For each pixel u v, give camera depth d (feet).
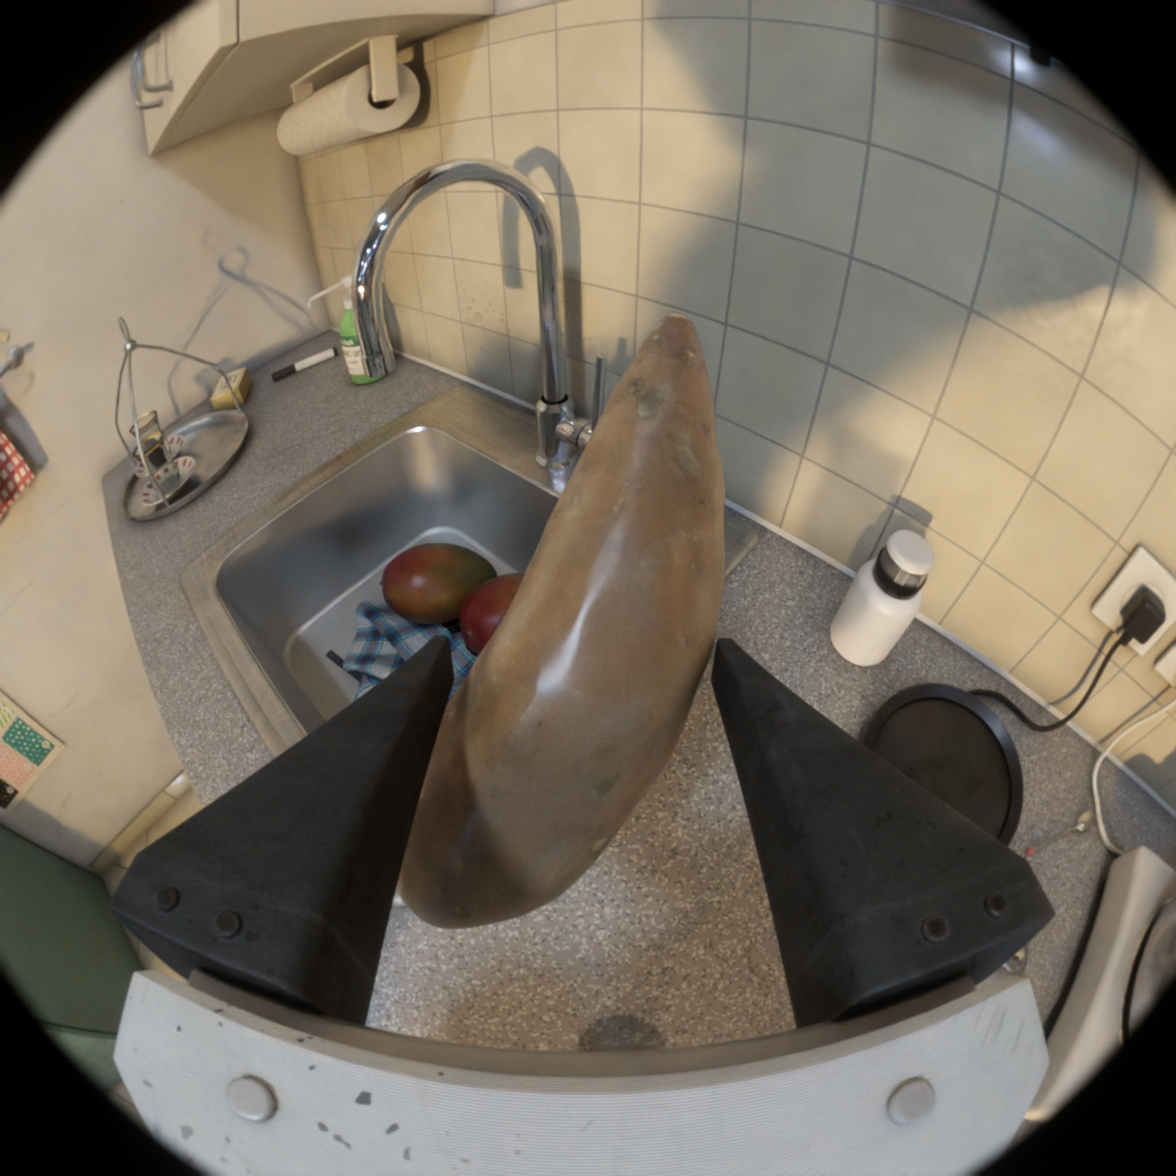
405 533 2.481
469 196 1.655
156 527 1.876
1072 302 0.656
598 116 1.129
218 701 1.344
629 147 1.163
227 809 0.213
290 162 2.096
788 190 0.995
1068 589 1.049
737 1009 0.859
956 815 0.214
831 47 0.607
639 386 0.397
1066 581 1.044
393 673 0.359
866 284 1.039
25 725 2.068
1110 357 0.648
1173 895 0.535
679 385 0.389
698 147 1.048
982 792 1.084
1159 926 0.460
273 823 0.211
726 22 0.690
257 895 0.168
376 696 0.330
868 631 1.314
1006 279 0.759
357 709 0.314
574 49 0.964
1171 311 0.432
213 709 1.325
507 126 1.319
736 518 1.803
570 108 1.151
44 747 2.265
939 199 0.750
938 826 0.209
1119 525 0.831
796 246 1.097
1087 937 0.730
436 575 1.985
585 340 1.819
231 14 0.414
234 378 2.509
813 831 0.224
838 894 0.186
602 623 0.364
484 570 2.124
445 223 1.836
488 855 0.361
